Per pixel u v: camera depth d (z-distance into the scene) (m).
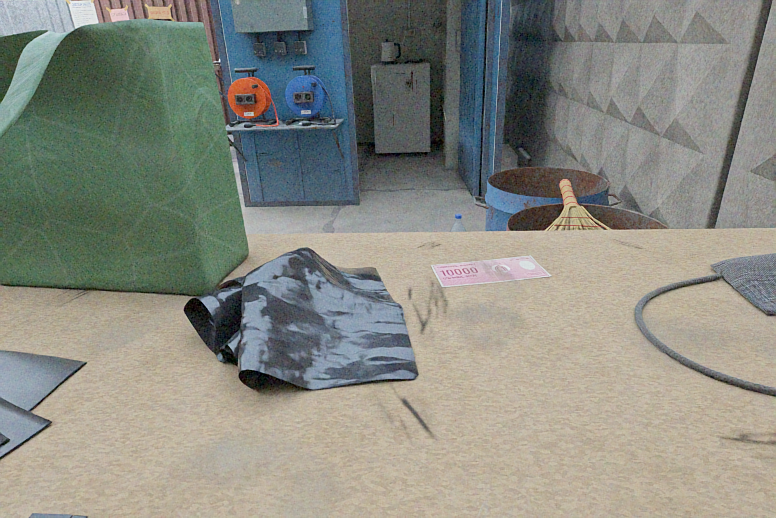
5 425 0.415
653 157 1.766
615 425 0.391
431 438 0.386
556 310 0.558
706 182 1.440
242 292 0.491
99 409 0.434
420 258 0.706
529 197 1.748
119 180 0.572
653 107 1.739
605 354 0.478
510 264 0.674
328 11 2.934
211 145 0.621
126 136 0.551
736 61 1.297
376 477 0.354
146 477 0.363
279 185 3.413
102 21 5.581
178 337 0.538
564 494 0.335
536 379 0.447
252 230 3.049
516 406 0.416
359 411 0.418
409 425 0.400
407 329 0.534
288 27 2.847
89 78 0.529
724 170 1.376
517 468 0.356
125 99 0.529
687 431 0.382
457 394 0.433
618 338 0.502
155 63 0.512
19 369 0.481
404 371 0.458
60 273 0.649
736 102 1.303
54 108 0.559
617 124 2.099
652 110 1.746
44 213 0.608
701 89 1.435
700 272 0.630
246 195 3.458
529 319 0.542
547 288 0.607
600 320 0.535
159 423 0.415
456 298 0.593
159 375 0.476
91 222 0.603
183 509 0.336
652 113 1.748
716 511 0.318
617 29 2.085
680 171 1.564
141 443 0.394
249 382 0.436
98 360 0.504
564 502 0.329
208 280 0.621
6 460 0.383
